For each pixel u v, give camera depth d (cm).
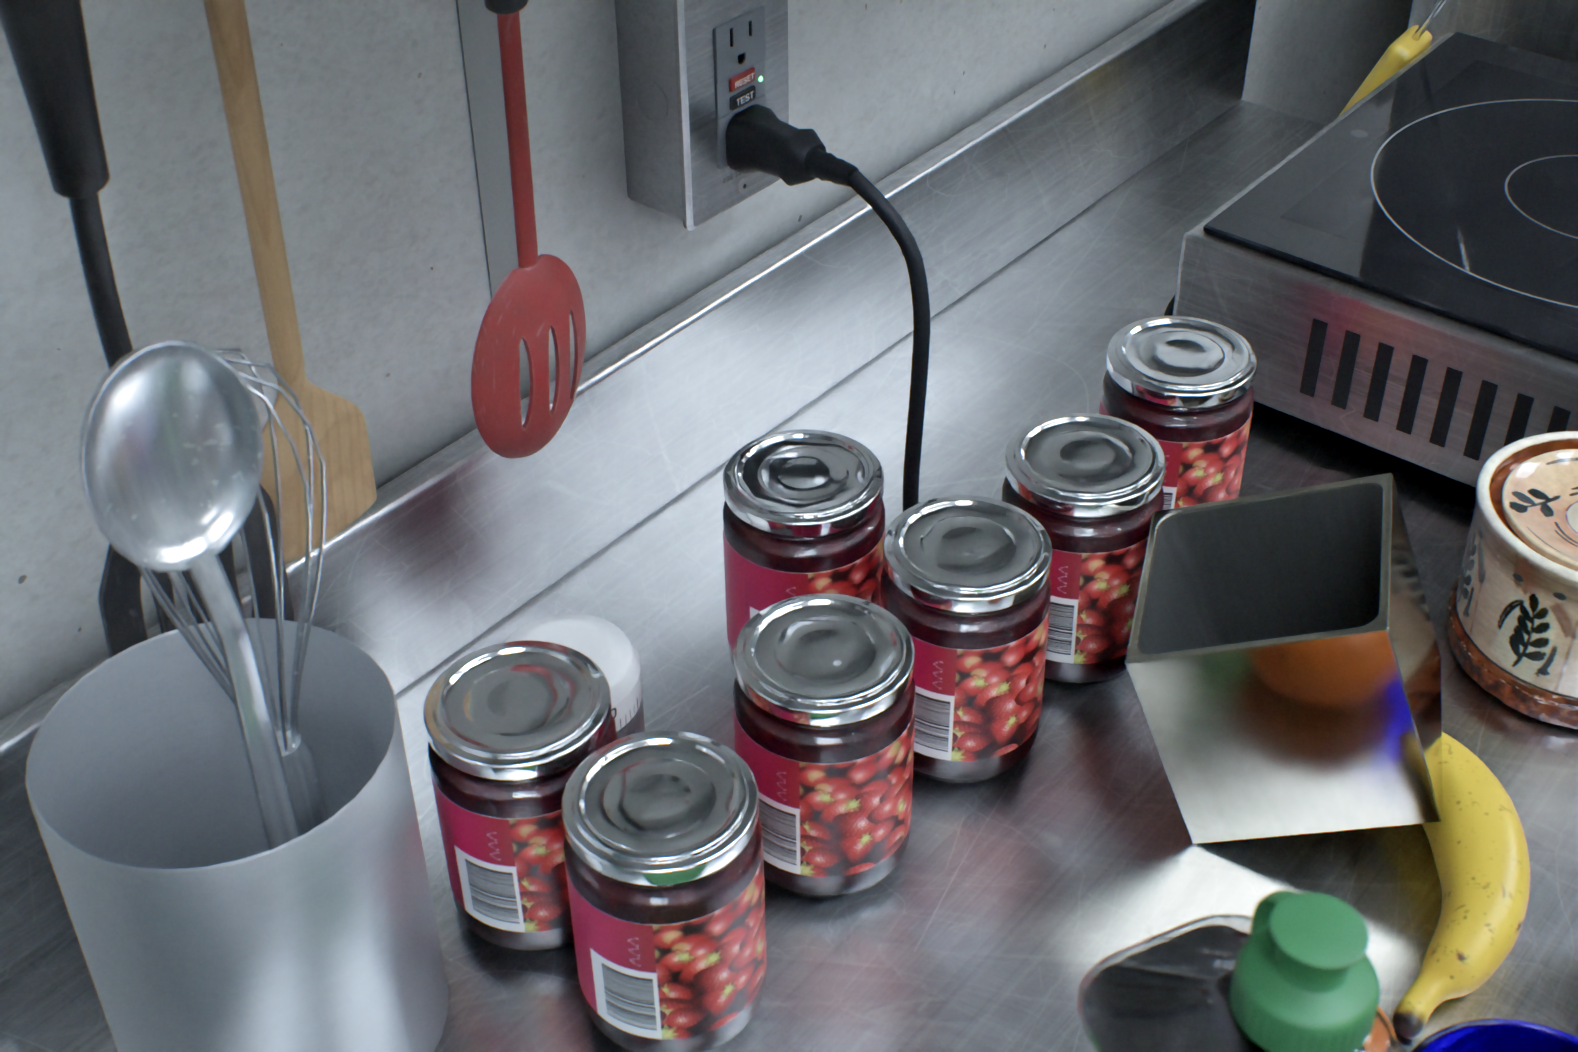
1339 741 74.8
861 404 105.7
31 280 66.4
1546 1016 73.1
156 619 77.0
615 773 68.5
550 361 90.0
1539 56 117.0
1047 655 86.2
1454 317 94.0
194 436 56.6
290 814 63.3
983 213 112.5
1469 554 86.7
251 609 78.0
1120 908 77.4
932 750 81.3
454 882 74.8
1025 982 74.5
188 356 54.7
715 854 65.5
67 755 66.2
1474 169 105.6
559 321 79.1
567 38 82.6
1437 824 77.3
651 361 92.7
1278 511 80.6
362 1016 66.5
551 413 81.8
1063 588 83.6
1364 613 82.0
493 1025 73.0
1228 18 128.2
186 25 67.3
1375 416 98.7
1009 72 112.7
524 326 77.7
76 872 60.9
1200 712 75.6
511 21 70.8
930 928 76.6
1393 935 76.2
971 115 111.2
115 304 62.7
